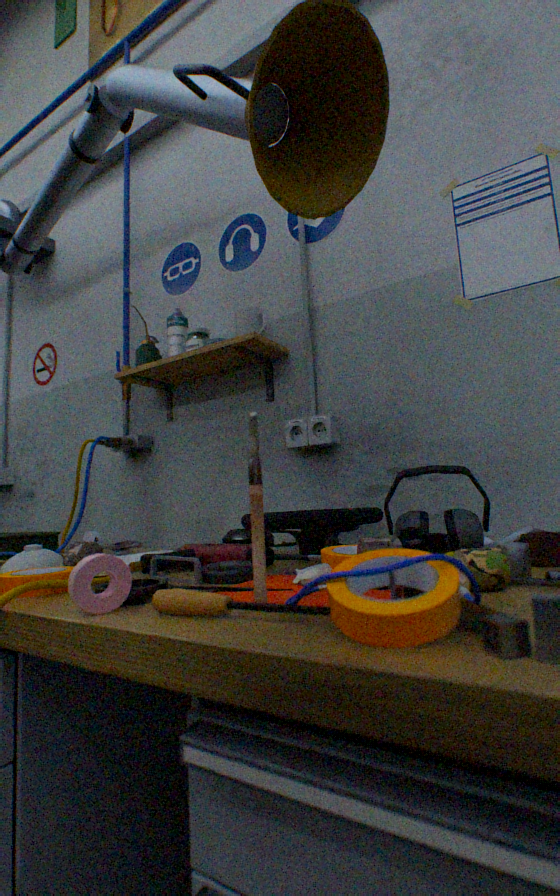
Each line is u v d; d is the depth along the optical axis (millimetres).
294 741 384
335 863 355
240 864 402
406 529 777
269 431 1279
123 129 1245
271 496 1258
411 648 353
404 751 586
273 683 359
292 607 445
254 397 1317
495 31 1028
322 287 1224
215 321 1422
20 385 2030
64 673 702
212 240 1459
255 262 1353
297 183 745
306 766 351
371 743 610
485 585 534
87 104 1177
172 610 498
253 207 1377
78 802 697
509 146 993
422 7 1130
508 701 270
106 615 519
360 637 370
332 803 325
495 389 972
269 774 355
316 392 1208
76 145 1278
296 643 382
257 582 500
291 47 632
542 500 908
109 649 466
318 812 331
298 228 1255
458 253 1035
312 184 754
